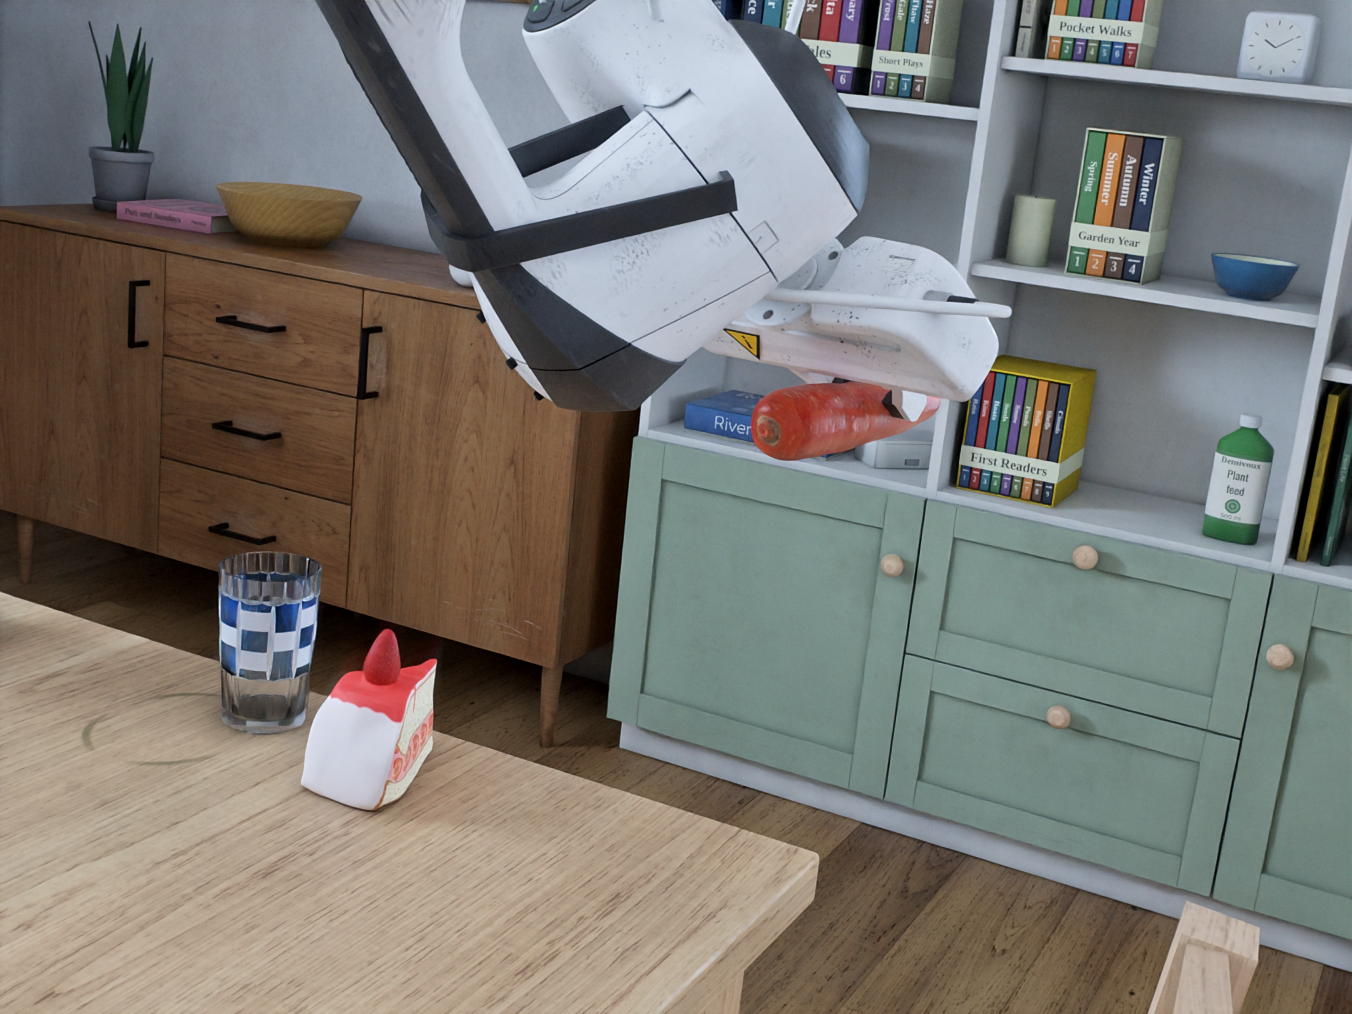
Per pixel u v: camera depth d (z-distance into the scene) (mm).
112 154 3425
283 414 3108
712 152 684
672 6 717
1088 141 2500
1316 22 2374
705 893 979
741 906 968
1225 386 2699
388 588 3064
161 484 3278
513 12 3216
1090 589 2544
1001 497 2644
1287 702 2431
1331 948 2527
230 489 3198
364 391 2961
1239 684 2458
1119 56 2460
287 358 3081
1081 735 2589
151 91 3659
